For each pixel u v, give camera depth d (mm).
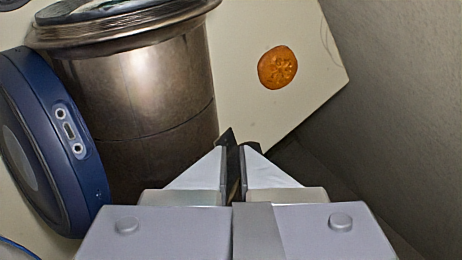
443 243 658
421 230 748
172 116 163
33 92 134
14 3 178
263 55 283
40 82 137
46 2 193
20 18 189
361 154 791
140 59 142
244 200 117
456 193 465
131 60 140
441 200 534
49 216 183
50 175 137
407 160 565
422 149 484
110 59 137
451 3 246
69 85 150
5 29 187
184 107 166
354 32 435
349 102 633
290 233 74
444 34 282
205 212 82
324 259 66
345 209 82
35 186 169
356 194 1157
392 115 505
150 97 152
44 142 132
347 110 673
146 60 143
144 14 130
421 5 283
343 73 336
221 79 279
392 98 468
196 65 165
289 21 280
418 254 907
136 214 81
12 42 193
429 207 608
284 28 282
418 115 431
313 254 67
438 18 274
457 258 631
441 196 525
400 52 371
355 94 581
